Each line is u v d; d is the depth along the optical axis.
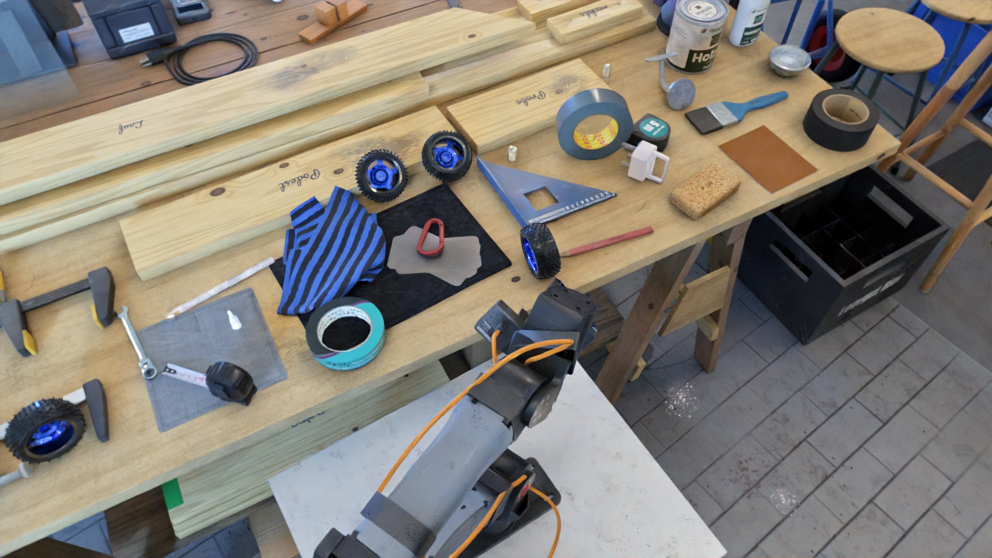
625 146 1.236
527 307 1.098
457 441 0.679
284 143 1.269
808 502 1.730
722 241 1.305
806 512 1.716
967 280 2.131
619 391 1.697
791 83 1.421
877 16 2.123
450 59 1.367
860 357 1.971
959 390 1.913
